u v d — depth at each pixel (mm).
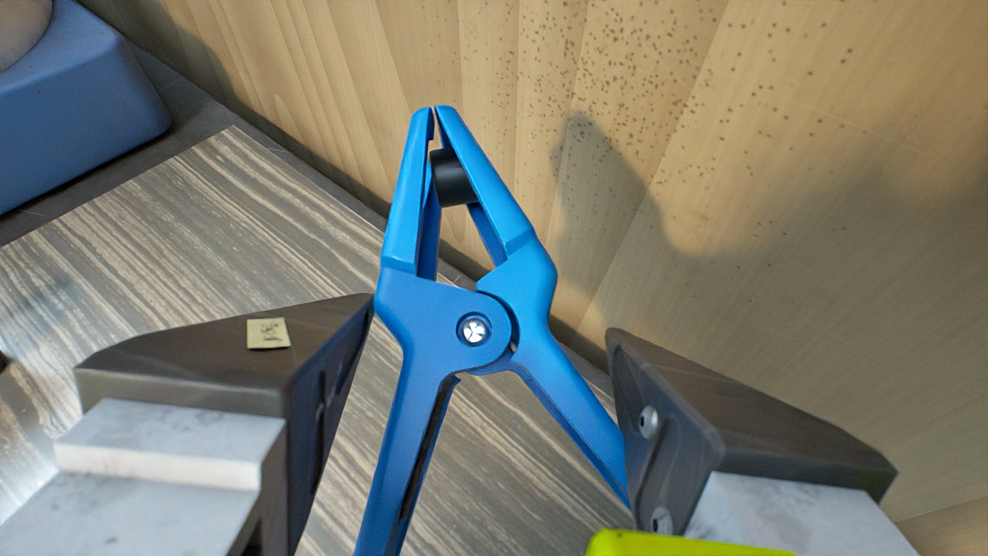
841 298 181
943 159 135
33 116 327
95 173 376
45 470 250
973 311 155
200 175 374
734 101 162
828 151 153
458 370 108
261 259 328
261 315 93
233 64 414
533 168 248
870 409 205
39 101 325
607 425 105
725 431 73
